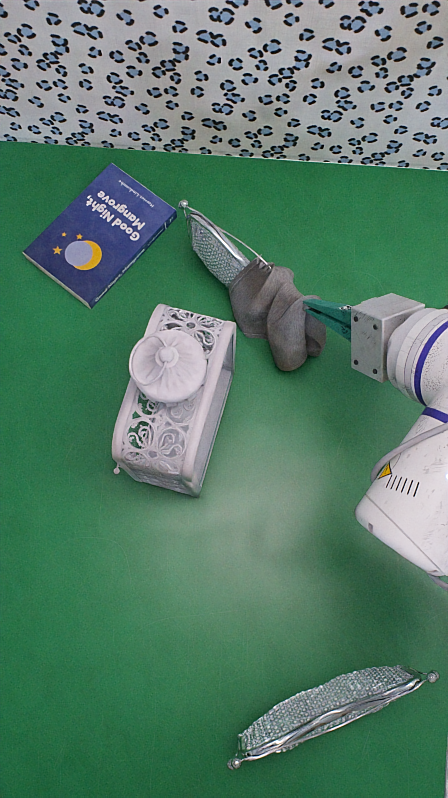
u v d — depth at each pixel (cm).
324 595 87.4
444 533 54.3
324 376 95.7
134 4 78.6
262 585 87.8
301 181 104.5
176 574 88.2
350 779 81.5
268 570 88.3
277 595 87.4
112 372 95.9
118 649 85.7
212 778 81.6
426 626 86.3
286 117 95.9
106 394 95.0
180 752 82.4
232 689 84.3
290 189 104.1
